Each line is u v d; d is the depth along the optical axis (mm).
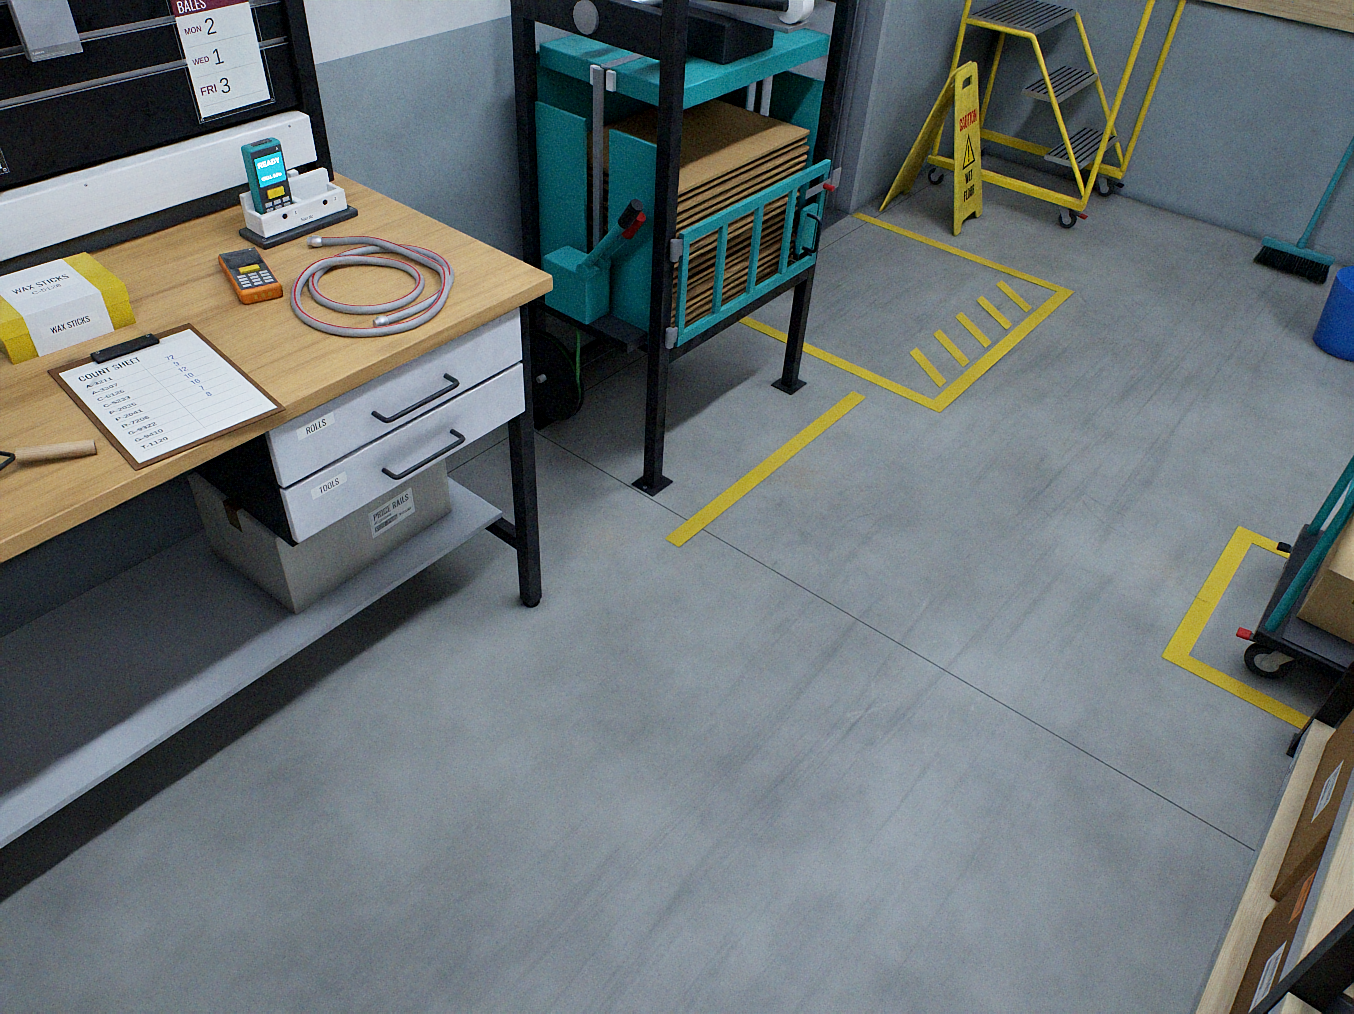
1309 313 3839
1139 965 1871
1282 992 1260
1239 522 2867
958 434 3122
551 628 2428
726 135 2659
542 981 1793
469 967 1805
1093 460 3056
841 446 3044
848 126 4094
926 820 2081
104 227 1830
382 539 2232
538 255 2701
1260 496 2964
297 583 2077
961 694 2339
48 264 1693
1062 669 2413
